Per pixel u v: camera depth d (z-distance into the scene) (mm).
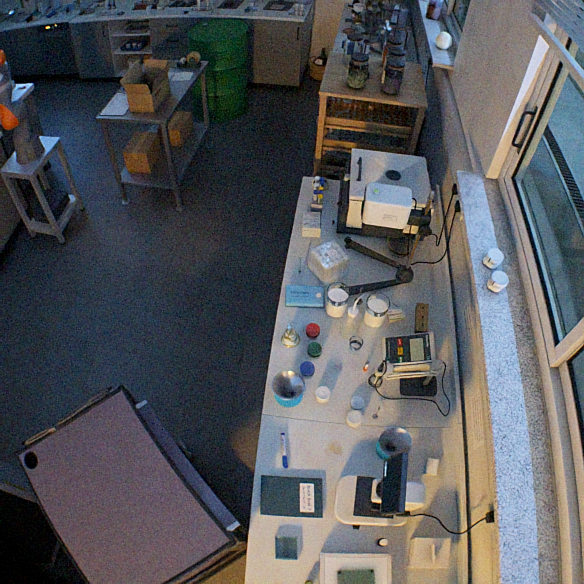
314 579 1025
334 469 1326
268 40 4088
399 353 1641
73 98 4096
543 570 698
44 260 2620
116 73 4294
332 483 1288
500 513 810
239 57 3701
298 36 4064
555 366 1051
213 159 3661
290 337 1610
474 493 1234
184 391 2247
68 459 992
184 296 2693
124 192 3091
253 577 992
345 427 1444
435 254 2081
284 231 3222
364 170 2022
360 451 1387
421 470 1360
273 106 4352
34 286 2450
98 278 2637
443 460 1395
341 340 1695
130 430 1138
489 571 947
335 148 2499
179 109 4128
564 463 863
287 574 1023
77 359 2194
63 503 877
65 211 2796
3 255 2514
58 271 2590
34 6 3837
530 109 1374
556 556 723
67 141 3569
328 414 1470
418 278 1967
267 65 4301
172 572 841
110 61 4126
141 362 2305
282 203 3416
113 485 988
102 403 1172
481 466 1239
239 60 3724
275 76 4400
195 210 3225
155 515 962
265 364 2476
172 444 1219
